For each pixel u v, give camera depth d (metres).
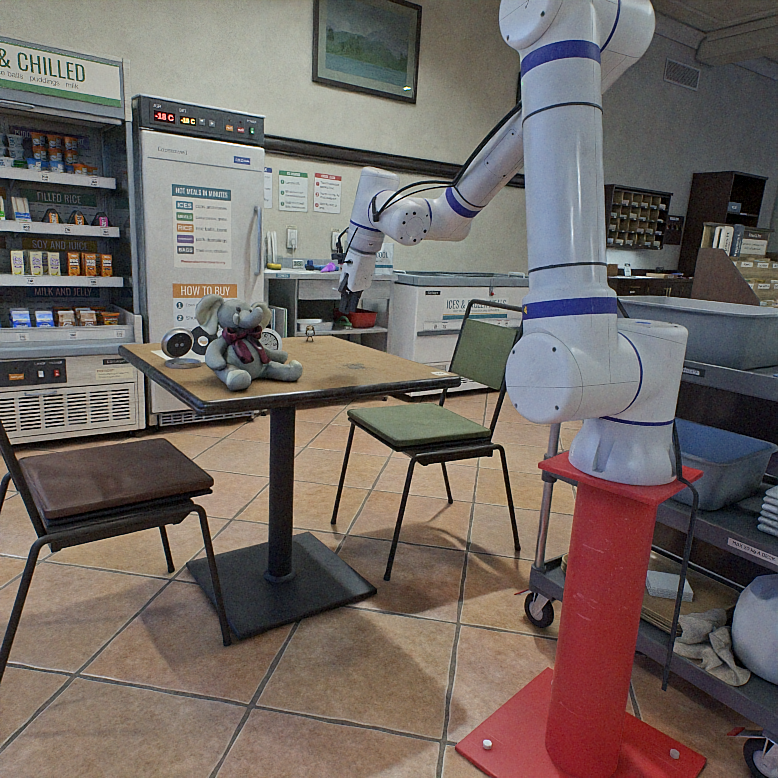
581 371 0.999
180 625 1.755
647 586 1.707
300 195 4.229
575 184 1.018
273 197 4.126
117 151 3.342
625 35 1.079
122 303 3.567
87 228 3.109
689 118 6.527
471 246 5.206
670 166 6.525
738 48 6.029
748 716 1.327
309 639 1.724
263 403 1.411
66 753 1.322
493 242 5.339
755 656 1.408
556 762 1.345
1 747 1.333
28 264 3.090
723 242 4.043
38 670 1.559
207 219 3.209
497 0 4.816
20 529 2.247
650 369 1.090
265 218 4.126
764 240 4.531
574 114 1.013
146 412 3.351
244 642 1.697
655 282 6.062
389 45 4.360
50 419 3.255
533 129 1.045
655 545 2.160
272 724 1.423
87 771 1.282
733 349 1.382
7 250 3.225
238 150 3.225
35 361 2.905
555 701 1.338
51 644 1.651
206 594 1.891
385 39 4.332
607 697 1.268
